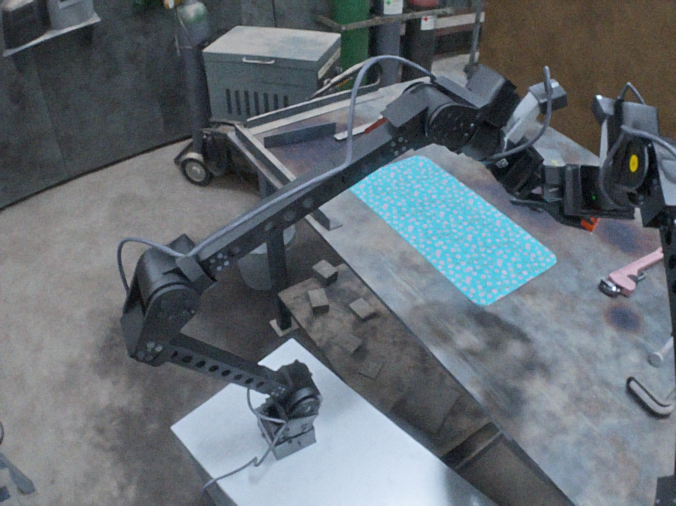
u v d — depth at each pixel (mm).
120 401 1790
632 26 2017
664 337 936
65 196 2715
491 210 1225
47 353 1928
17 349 1931
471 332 958
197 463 1083
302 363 926
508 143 685
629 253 1122
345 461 964
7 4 1774
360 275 1066
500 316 987
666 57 1935
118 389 1827
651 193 468
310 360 1140
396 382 1609
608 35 2169
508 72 2853
